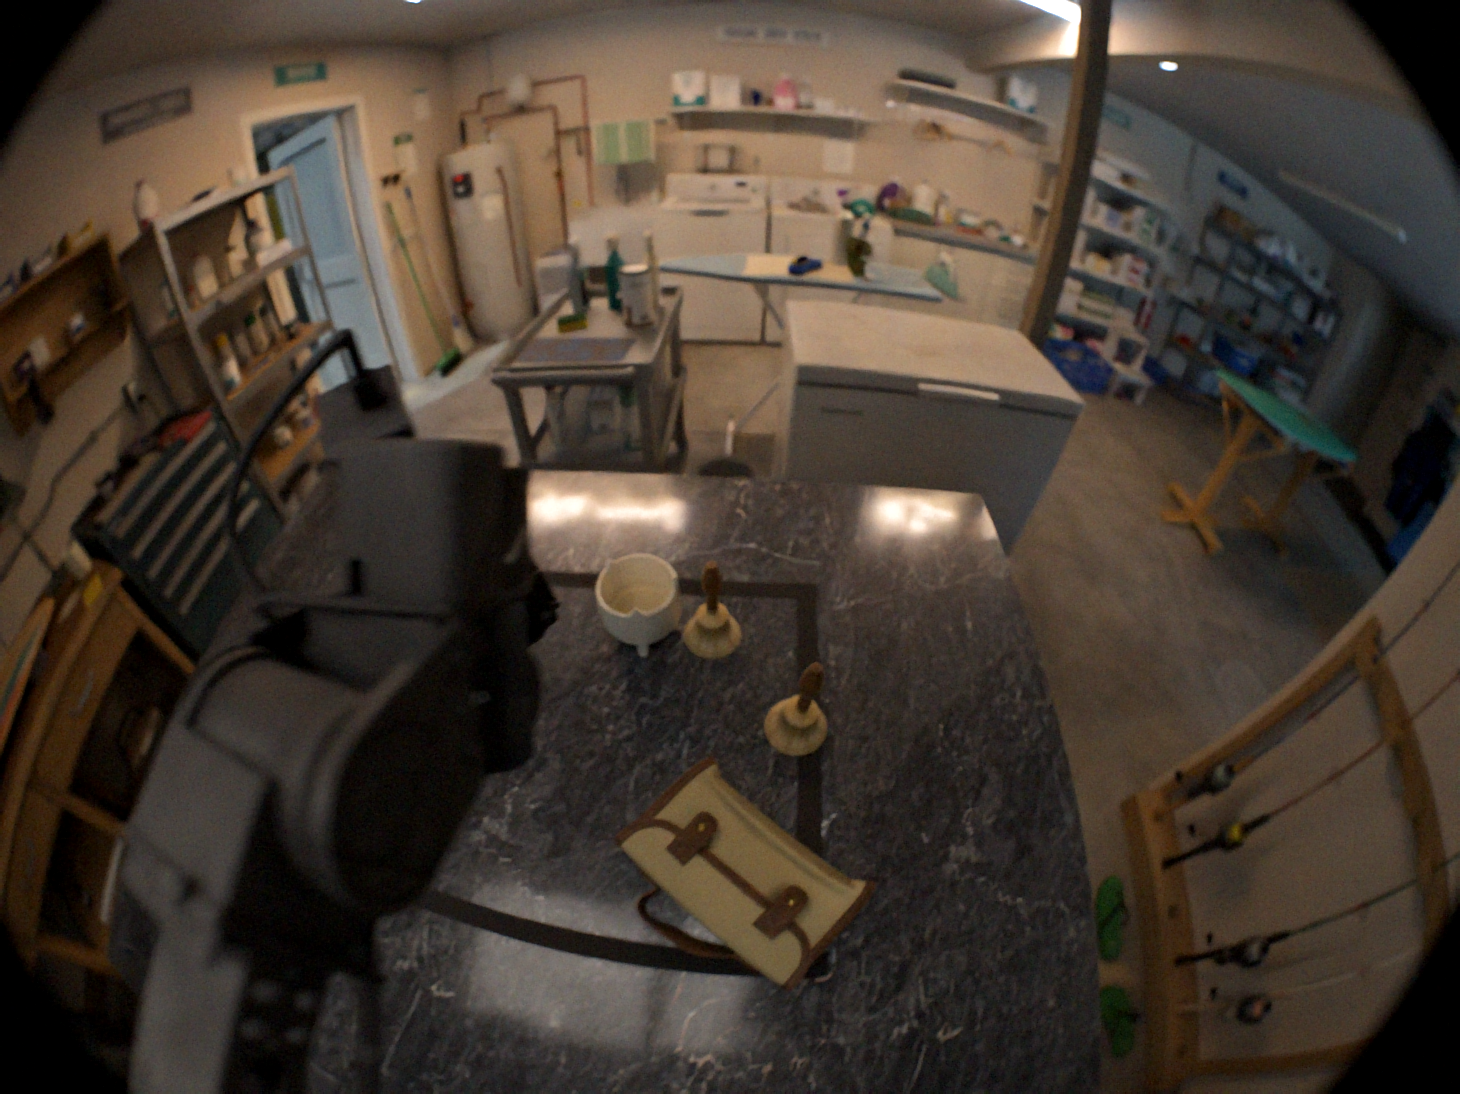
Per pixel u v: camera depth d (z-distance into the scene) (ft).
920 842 1.680
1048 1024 1.012
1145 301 10.226
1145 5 1.966
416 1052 0.926
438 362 10.508
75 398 2.016
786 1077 1.028
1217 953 1.729
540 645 2.334
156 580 2.857
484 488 0.476
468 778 0.419
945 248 9.072
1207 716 4.259
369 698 0.303
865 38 7.031
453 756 0.395
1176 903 2.586
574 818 1.757
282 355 4.645
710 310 9.997
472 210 8.705
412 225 8.341
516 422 4.429
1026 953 1.268
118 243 1.996
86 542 2.214
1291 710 2.062
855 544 2.835
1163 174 7.461
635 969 1.339
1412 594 0.999
